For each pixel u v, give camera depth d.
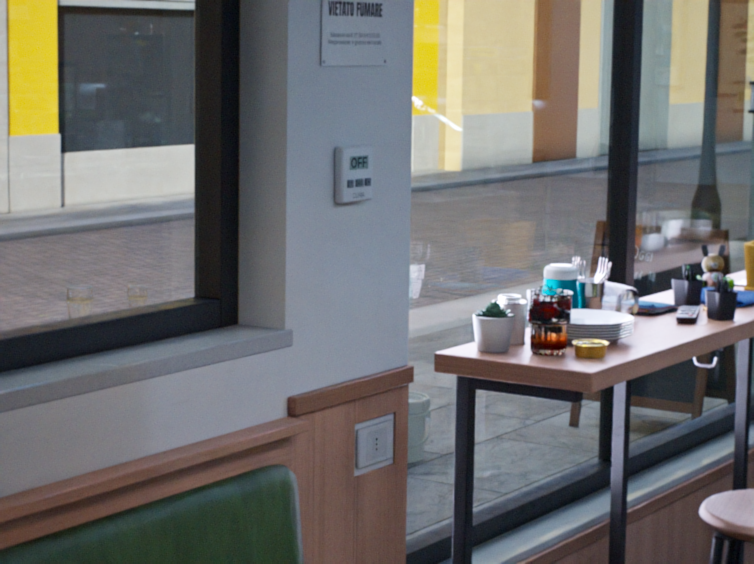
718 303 3.926
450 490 6.654
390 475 3.417
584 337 3.567
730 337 3.859
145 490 2.791
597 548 4.224
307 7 3.070
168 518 2.807
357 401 3.298
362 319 3.301
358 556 3.347
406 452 3.459
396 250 3.378
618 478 4.140
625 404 4.111
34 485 2.607
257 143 3.088
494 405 8.210
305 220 3.121
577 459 7.179
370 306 3.319
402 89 3.346
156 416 2.827
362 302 3.296
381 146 3.303
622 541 4.162
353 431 3.295
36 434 2.601
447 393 8.470
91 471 2.709
